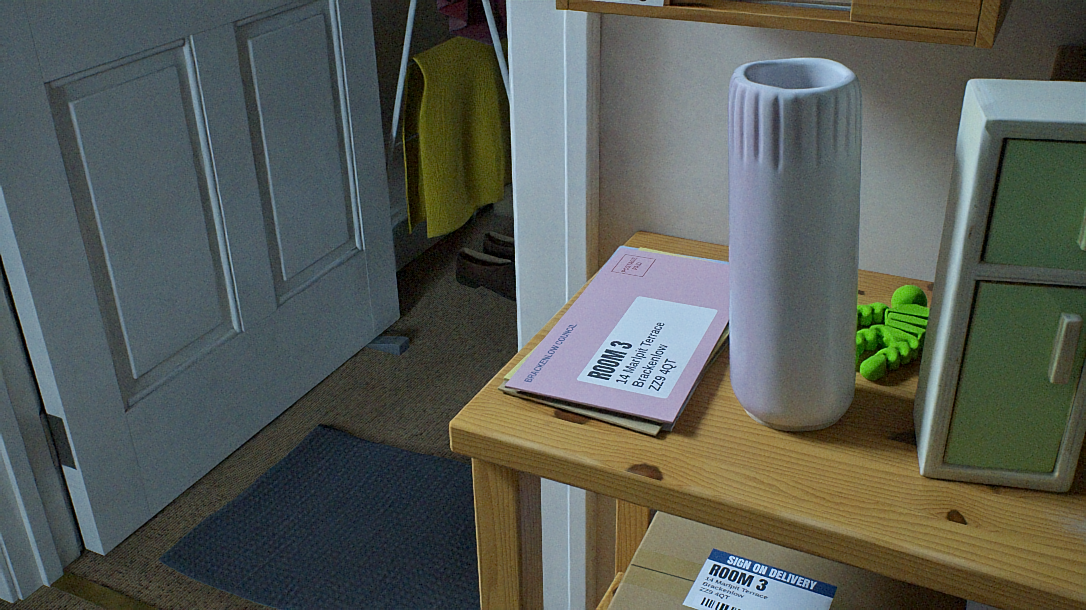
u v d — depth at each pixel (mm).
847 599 798
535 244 936
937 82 739
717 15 609
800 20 590
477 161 2591
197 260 1865
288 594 1711
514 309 2568
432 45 2746
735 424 638
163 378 1846
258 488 1957
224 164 1873
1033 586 516
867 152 783
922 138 761
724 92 812
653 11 625
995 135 492
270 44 1926
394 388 2263
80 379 1672
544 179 902
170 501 1917
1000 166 501
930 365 587
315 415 2177
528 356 698
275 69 1952
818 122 535
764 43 781
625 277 794
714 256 846
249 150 1925
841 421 639
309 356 2218
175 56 1733
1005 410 561
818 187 550
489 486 672
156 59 1698
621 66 840
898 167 777
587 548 1065
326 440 2088
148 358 1804
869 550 549
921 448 595
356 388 2266
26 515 1673
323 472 1996
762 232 568
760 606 793
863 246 816
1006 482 578
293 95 2013
